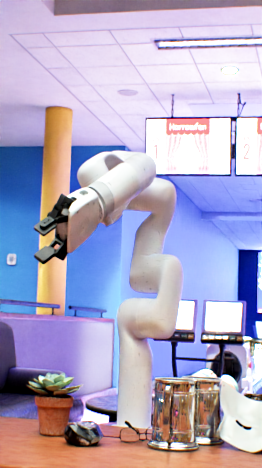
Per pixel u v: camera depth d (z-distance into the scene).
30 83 8.593
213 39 7.037
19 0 6.324
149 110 9.479
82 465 1.407
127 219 11.638
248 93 8.581
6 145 11.798
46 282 9.300
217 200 17.211
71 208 1.734
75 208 1.736
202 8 6.326
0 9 6.528
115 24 6.758
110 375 11.080
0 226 11.783
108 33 6.982
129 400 2.183
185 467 1.436
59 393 1.740
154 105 9.253
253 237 23.981
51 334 8.600
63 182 9.424
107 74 8.158
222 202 17.459
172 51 7.373
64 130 9.466
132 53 7.479
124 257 11.491
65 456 1.490
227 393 1.769
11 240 11.722
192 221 17.591
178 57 7.533
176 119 8.645
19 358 7.679
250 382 7.436
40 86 8.690
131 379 2.186
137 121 10.029
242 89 8.446
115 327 11.237
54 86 8.667
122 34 6.989
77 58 7.696
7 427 1.835
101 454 1.533
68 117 9.512
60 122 9.453
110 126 10.361
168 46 7.315
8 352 6.126
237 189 15.700
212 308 5.933
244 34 6.842
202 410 1.726
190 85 8.401
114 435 1.798
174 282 2.188
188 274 17.153
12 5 6.433
